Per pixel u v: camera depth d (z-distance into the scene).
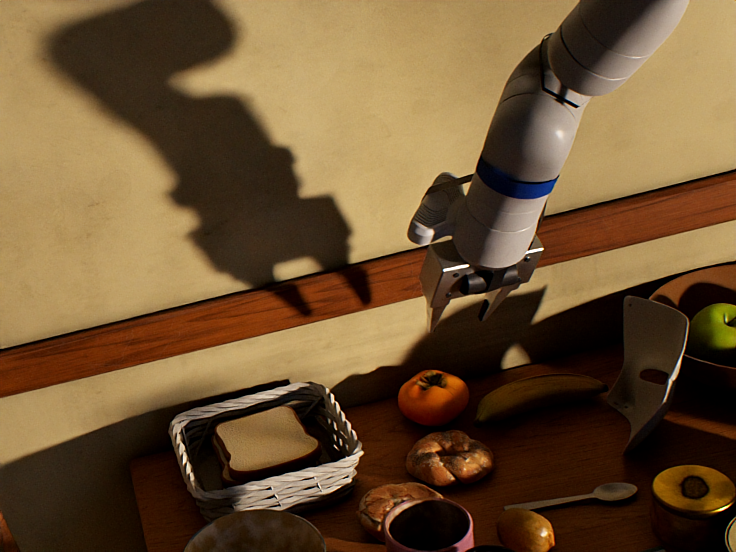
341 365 1.402
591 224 1.310
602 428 1.263
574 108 0.947
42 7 1.195
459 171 1.292
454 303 1.368
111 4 1.196
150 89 1.239
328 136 1.269
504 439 1.291
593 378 1.346
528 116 0.936
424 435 1.336
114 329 1.354
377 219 1.316
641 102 1.261
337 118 1.260
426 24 1.215
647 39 0.839
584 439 1.255
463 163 1.288
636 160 1.292
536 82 0.955
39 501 1.479
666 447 1.208
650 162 1.294
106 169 1.278
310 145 1.273
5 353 1.366
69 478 1.464
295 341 1.385
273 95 1.246
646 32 0.833
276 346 1.387
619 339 1.399
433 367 1.408
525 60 0.975
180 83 1.237
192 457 1.396
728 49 1.237
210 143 1.268
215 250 1.327
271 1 1.200
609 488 1.171
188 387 1.409
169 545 1.282
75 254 1.324
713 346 1.245
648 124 1.273
